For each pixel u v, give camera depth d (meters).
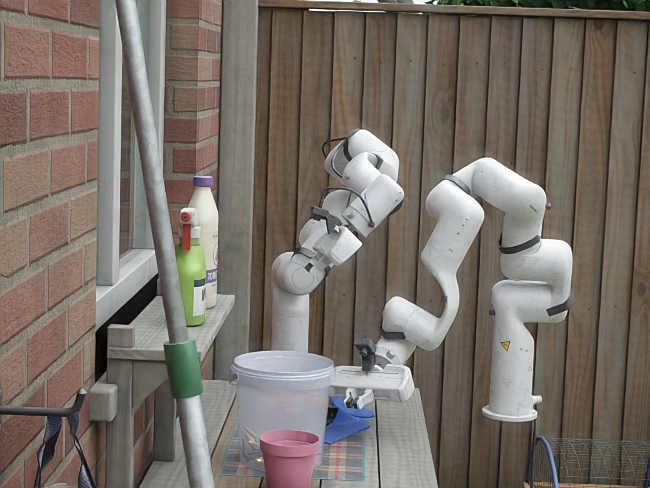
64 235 1.762
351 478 2.465
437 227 2.752
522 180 2.745
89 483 1.440
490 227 3.707
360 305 3.743
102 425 2.087
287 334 3.259
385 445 2.701
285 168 3.705
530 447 3.782
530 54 3.644
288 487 2.332
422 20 3.646
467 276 3.730
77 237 1.845
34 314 1.611
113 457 2.030
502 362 2.934
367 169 2.864
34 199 1.590
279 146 3.695
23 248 1.546
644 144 3.664
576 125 3.671
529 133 3.672
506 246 2.859
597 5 4.027
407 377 2.688
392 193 2.794
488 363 3.757
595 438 3.772
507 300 2.910
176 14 3.125
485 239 3.710
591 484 3.705
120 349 2.003
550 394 3.765
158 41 3.075
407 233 3.719
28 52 1.534
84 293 1.908
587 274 3.718
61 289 1.756
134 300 2.767
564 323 3.742
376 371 2.745
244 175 3.672
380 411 2.979
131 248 3.140
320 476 2.471
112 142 2.535
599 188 3.690
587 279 3.720
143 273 2.934
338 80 3.666
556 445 3.786
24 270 1.554
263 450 2.337
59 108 1.704
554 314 2.909
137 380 2.016
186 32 3.130
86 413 1.956
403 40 3.648
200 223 2.332
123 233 3.194
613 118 3.657
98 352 2.239
